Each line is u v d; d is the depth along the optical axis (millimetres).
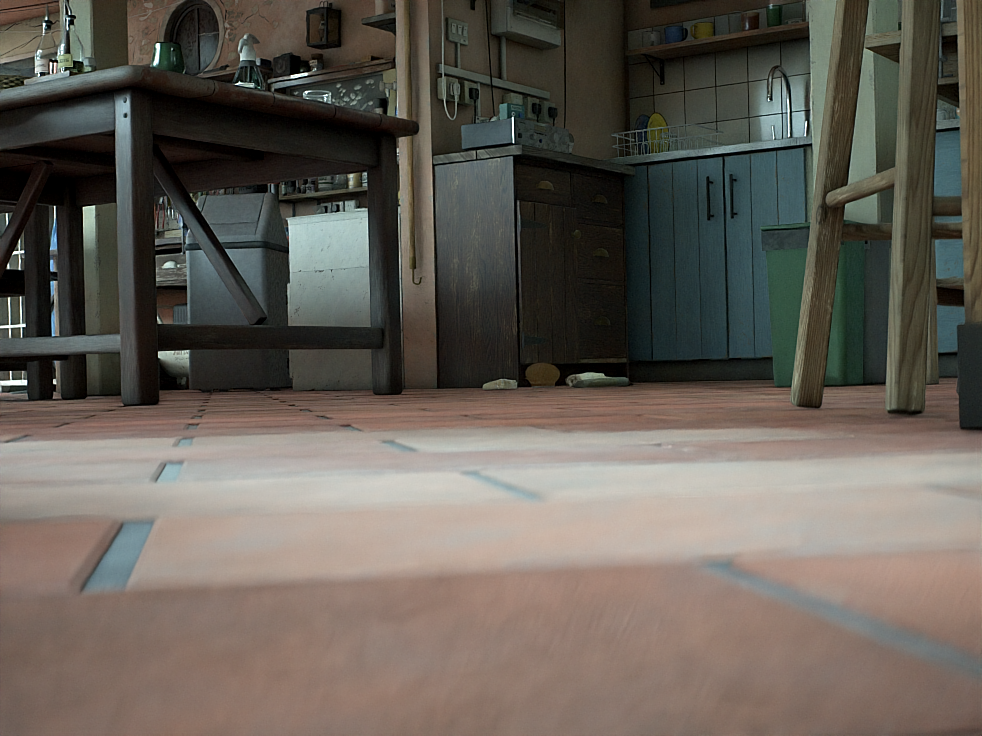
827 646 315
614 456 1007
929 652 322
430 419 1911
